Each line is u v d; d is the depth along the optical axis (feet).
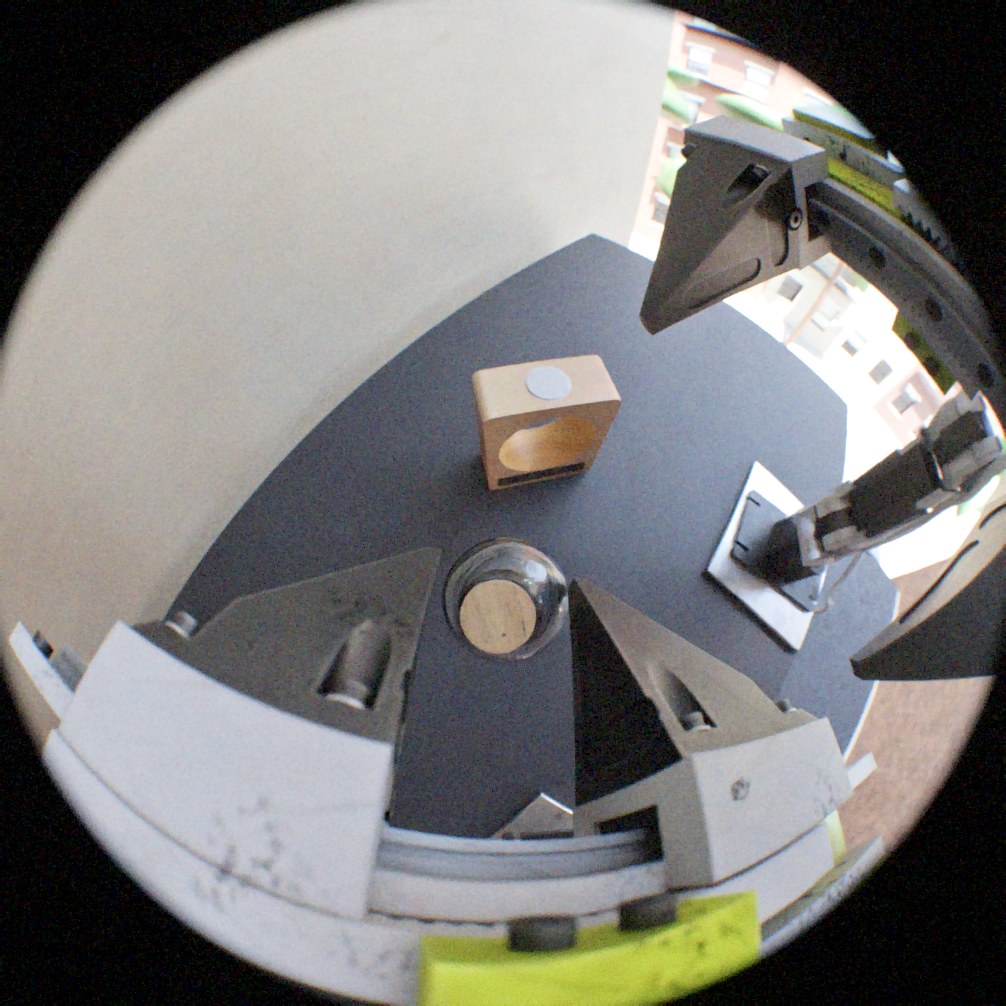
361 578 0.214
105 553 1.018
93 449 0.775
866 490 0.761
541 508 1.579
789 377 1.933
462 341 1.968
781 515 1.468
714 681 0.177
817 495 1.582
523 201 2.012
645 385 1.839
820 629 3.516
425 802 1.103
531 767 1.170
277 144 0.641
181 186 0.467
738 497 1.585
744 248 0.178
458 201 1.643
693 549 1.494
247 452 1.730
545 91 1.131
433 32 0.434
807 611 1.297
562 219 2.505
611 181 2.472
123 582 1.197
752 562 1.387
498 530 1.545
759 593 1.362
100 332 0.563
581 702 0.233
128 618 1.293
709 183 0.165
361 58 0.446
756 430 1.741
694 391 1.834
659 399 1.804
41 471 0.496
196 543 1.686
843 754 2.608
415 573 0.245
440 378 1.861
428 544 1.525
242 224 0.844
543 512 1.572
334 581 0.199
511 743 1.213
